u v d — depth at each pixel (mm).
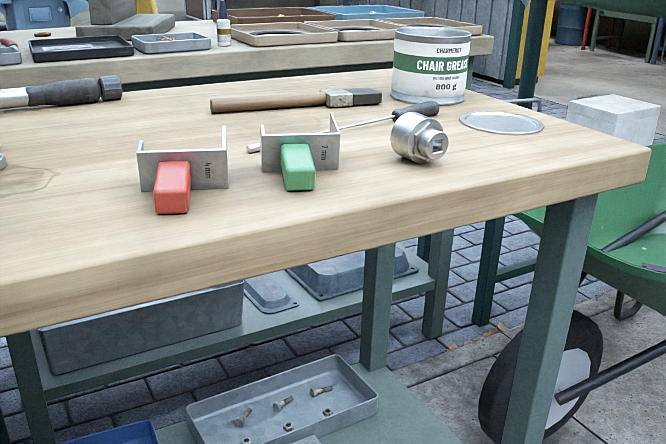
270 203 542
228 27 1194
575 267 811
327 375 1304
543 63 5262
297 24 1421
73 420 1467
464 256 2313
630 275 1084
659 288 1066
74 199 539
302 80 1022
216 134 728
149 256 456
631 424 1445
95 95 844
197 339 1448
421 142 624
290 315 1553
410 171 627
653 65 6466
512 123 808
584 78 5615
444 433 1160
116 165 622
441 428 1173
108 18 1247
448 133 758
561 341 864
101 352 1338
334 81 1021
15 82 992
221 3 1178
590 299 1976
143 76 1093
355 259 1719
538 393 887
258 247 501
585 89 5162
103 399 1539
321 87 976
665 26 6981
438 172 627
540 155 689
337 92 860
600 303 1948
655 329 1814
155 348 1411
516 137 751
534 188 645
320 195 562
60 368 1304
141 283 461
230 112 822
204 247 476
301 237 519
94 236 473
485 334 1819
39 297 425
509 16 4940
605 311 1907
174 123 767
